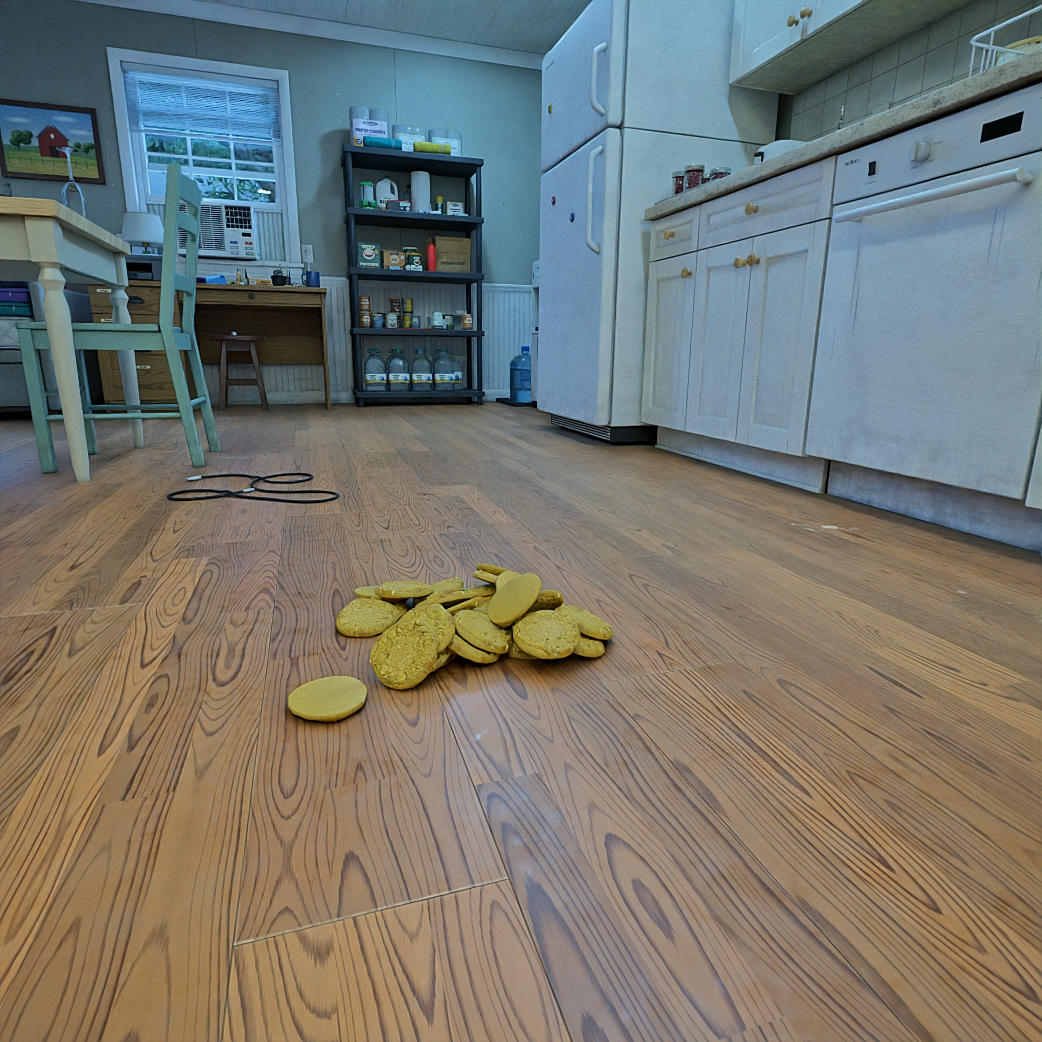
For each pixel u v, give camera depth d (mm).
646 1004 401
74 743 657
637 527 1488
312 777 609
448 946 438
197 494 1772
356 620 922
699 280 2229
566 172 2806
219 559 1231
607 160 2445
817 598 1068
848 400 1648
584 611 926
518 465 2274
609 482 1996
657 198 2536
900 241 1475
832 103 2390
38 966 421
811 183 1728
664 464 2327
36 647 865
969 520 1465
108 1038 377
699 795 590
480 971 421
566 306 2904
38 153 3926
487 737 675
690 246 2267
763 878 498
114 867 501
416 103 4501
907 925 458
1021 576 1186
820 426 1744
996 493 1306
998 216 1266
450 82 4535
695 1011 397
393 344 4822
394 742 664
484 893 481
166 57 4003
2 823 546
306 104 4302
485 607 958
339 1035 380
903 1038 382
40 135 3909
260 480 1968
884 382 1541
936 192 1320
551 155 2955
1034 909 472
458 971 420
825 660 853
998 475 1299
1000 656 870
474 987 410
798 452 1830
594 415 2696
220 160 4280
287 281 4403
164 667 814
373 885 487
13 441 2706
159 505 1644
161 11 3950
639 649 878
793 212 1787
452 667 823
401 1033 382
